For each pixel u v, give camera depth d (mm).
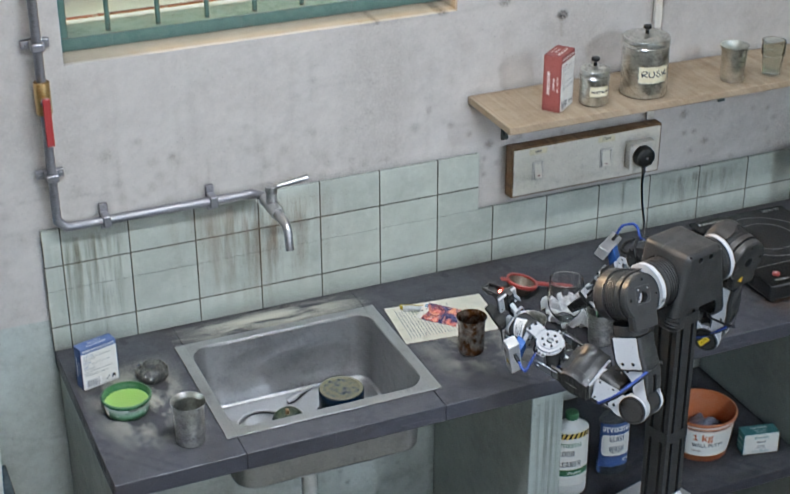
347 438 3096
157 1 3229
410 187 3561
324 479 3842
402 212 3582
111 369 3242
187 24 3263
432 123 3525
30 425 3430
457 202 3634
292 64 3315
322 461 3214
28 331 3328
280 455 3045
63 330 3349
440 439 3882
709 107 3840
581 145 3667
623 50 3494
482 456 3640
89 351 3187
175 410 2987
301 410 3417
